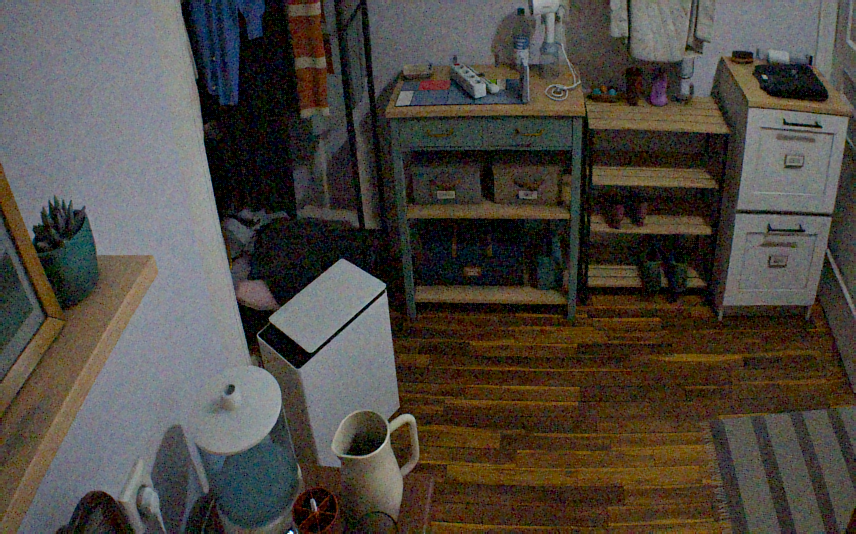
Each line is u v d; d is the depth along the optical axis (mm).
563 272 2969
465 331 2868
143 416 972
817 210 2444
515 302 2862
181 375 1105
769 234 2535
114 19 863
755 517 2011
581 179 3022
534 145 2525
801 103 2264
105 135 863
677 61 2487
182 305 1113
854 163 2389
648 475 2219
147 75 972
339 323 2178
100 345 606
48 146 728
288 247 2774
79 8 772
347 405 2291
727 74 2568
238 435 945
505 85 2614
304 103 2311
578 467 2283
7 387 533
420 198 2759
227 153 2451
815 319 2705
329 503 997
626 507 2133
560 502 2181
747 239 2561
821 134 2302
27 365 564
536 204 2708
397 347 2824
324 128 2612
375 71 2907
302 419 2178
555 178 2641
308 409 2133
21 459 486
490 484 2265
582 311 2904
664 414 2419
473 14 2739
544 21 2577
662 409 2438
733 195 2540
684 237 3066
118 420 898
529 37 2754
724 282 2682
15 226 565
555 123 2473
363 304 2243
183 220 1115
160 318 1035
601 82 2800
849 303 2427
